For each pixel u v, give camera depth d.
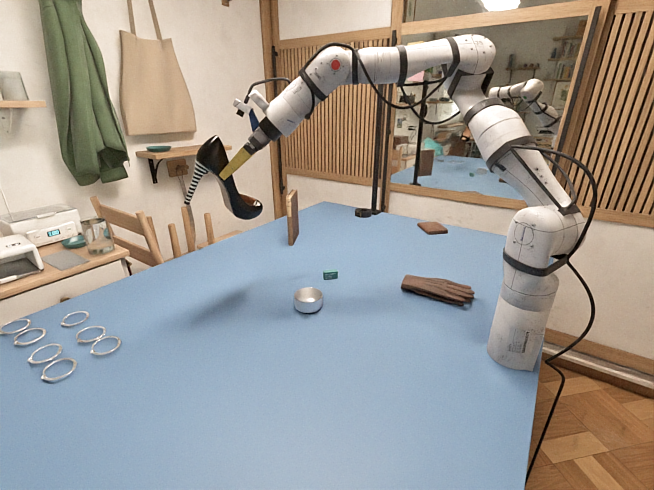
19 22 1.111
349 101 1.837
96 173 1.243
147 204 1.608
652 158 1.246
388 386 0.629
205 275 1.030
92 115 1.179
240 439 0.528
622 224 1.357
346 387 0.626
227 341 0.745
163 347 0.726
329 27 1.765
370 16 1.631
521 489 0.461
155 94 1.459
